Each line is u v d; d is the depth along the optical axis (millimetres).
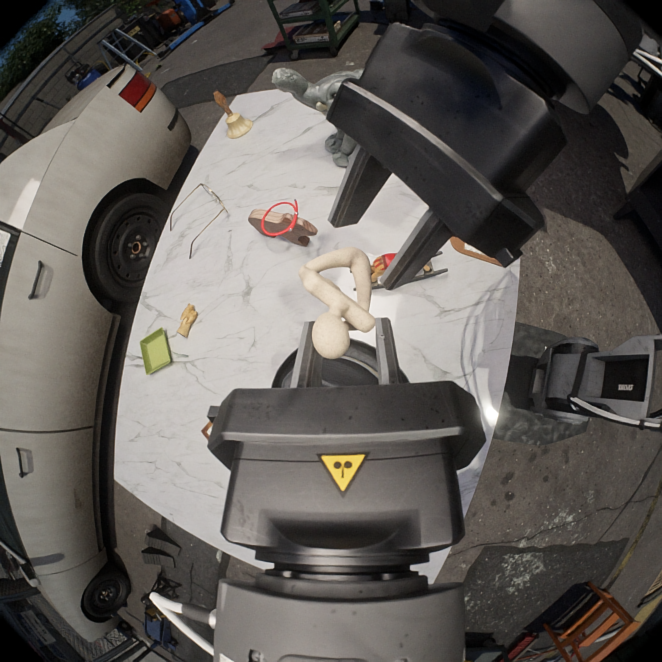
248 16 2247
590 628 566
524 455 1054
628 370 363
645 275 998
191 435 554
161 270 633
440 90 77
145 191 1728
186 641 1139
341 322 150
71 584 691
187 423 559
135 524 1354
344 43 1666
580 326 1078
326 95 394
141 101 878
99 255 1049
